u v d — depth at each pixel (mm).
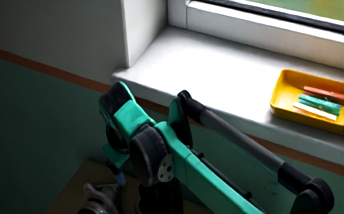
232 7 950
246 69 878
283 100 797
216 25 954
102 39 886
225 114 787
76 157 1114
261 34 914
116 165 646
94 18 870
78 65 954
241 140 430
